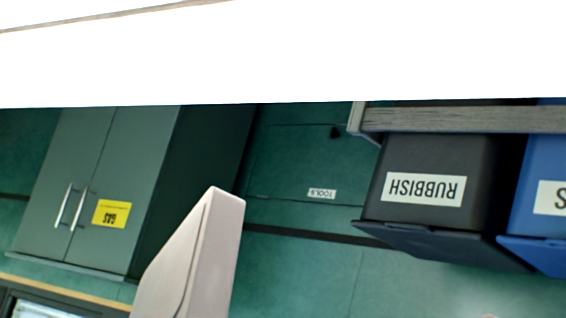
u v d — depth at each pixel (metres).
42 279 3.044
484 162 1.548
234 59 0.367
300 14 0.297
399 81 0.343
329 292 2.174
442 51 0.300
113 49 0.396
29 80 0.503
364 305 2.087
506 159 1.589
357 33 0.302
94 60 0.424
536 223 1.424
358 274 2.137
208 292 0.066
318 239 2.263
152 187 2.244
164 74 0.418
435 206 1.571
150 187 2.249
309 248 2.279
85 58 0.424
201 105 2.386
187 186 2.353
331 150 2.369
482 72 0.311
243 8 0.305
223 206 0.076
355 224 1.665
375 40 0.305
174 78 0.421
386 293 2.059
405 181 1.642
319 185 2.345
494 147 1.558
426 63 0.315
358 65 0.336
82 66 0.441
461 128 1.564
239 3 0.302
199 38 0.350
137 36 0.368
